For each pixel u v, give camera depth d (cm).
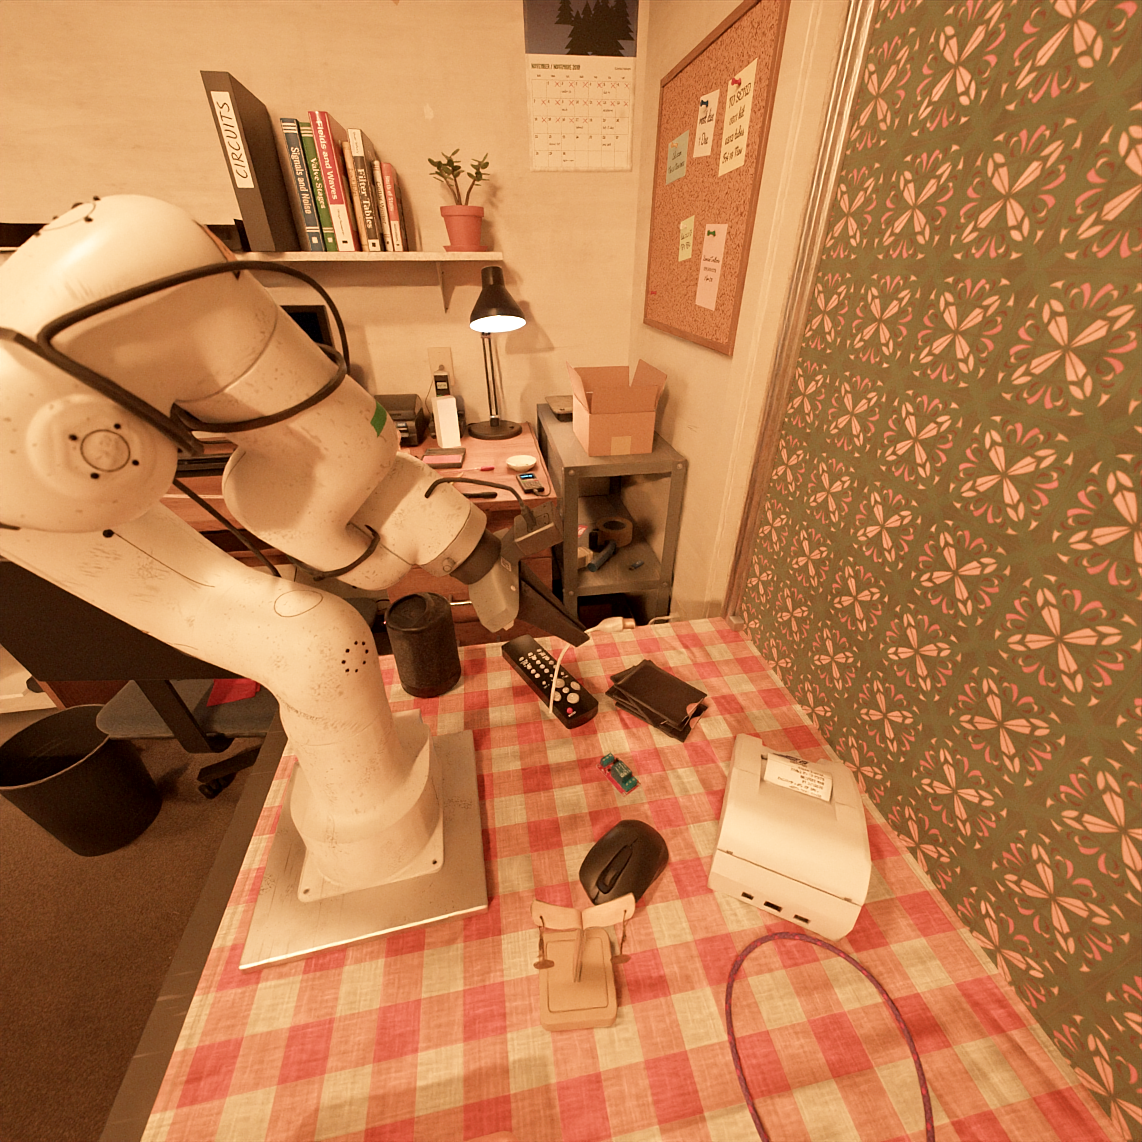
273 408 27.6
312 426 29.8
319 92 118.4
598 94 126.5
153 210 21.6
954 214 39.0
